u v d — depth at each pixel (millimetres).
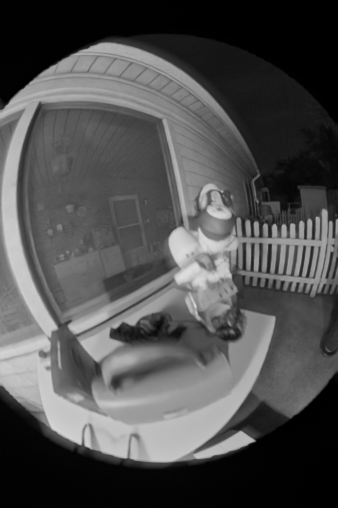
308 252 918
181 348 123
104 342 411
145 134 747
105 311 594
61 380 91
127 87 458
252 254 2156
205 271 275
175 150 916
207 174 1292
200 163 1199
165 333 360
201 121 1157
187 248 338
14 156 192
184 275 263
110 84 360
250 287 1689
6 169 182
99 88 320
